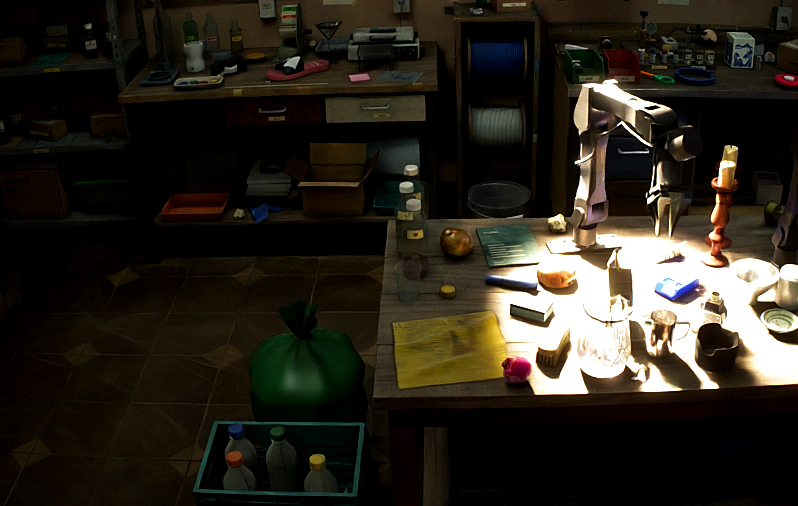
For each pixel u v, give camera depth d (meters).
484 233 2.475
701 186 3.864
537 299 2.136
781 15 3.804
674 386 1.864
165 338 3.444
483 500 2.240
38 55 3.903
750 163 4.133
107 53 3.828
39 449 2.877
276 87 3.520
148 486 2.725
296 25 3.748
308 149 4.286
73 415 3.038
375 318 3.515
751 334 2.010
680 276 2.195
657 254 2.351
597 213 2.302
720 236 2.256
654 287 2.184
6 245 4.174
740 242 2.388
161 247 4.089
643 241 2.415
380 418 2.989
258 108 3.553
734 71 3.549
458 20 3.650
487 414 1.960
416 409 1.960
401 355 2.006
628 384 1.880
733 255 2.329
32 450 2.876
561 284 2.209
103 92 4.071
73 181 4.201
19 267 3.979
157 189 4.356
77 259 4.022
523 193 3.919
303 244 4.057
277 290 3.723
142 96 3.532
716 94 3.357
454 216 4.235
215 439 2.283
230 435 2.223
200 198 4.004
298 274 3.830
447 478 2.445
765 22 3.870
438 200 4.388
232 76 3.675
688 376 1.890
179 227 4.254
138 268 3.927
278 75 3.647
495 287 2.244
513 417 1.962
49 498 2.671
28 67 3.749
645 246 2.391
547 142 4.147
